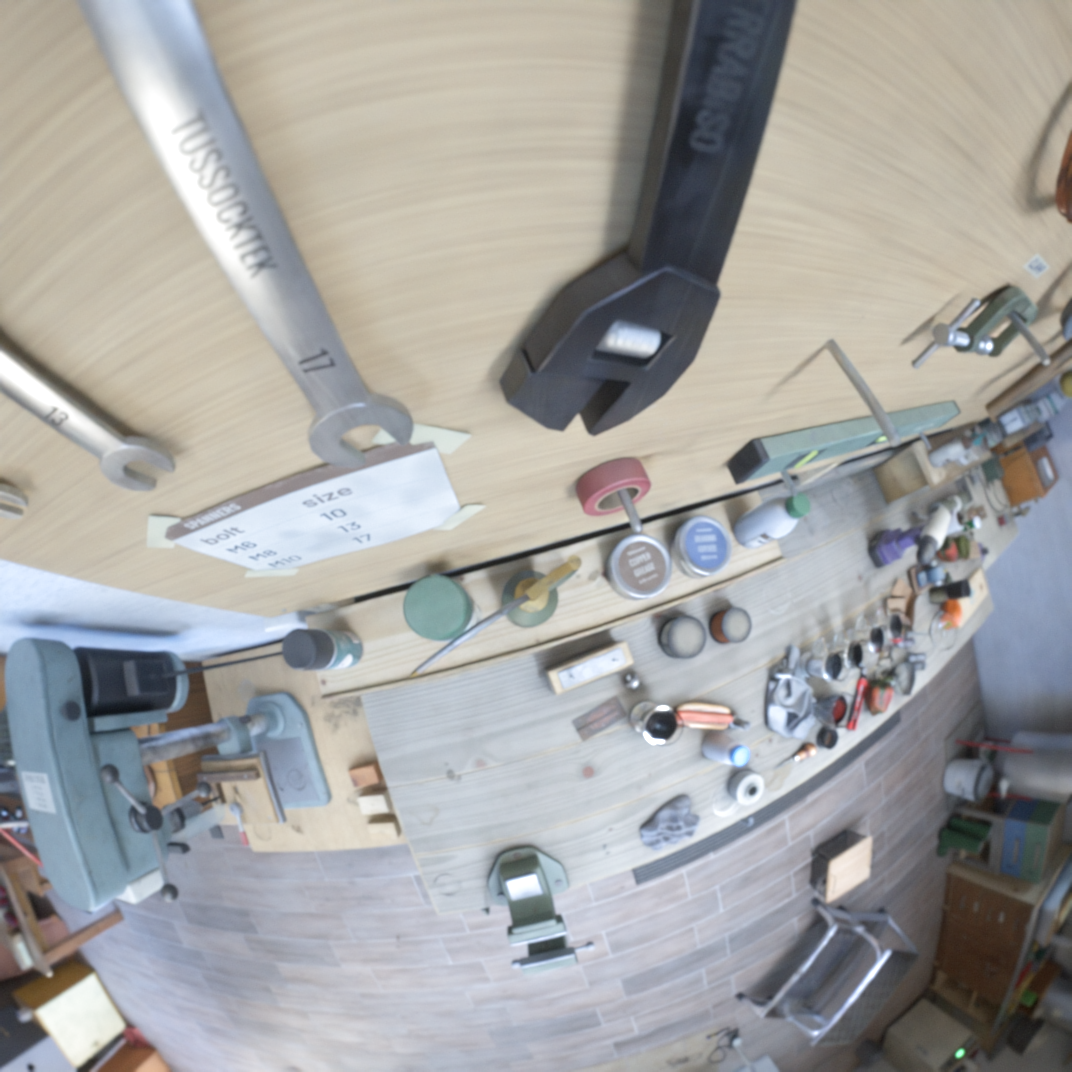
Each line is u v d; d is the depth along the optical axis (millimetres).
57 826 185
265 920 1178
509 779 666
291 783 773
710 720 660
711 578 566
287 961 1106
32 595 225
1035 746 771
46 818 185
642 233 79
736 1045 828
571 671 649
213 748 860
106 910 1003
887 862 1198
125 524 144
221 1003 919
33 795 190
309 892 1257
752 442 301
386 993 1091
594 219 86
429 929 1233
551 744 684
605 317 101
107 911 1002
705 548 536
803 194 74
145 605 377
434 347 124
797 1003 800
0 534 93
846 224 84
